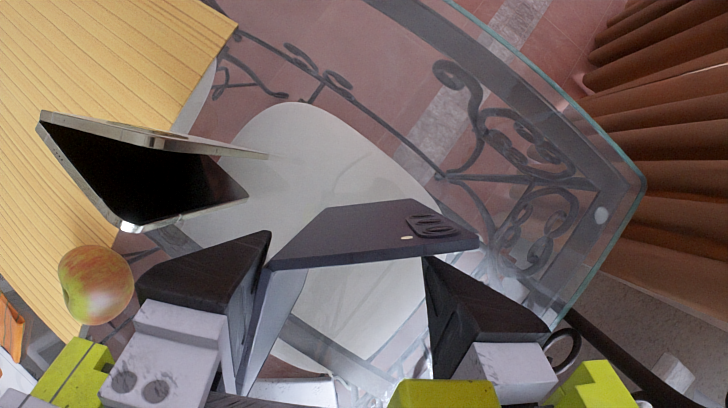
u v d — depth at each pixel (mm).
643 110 515
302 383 273
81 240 270
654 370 320
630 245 429
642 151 487
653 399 162
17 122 258
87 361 64
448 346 94
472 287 107
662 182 401
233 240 113
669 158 447
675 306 402
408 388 59
